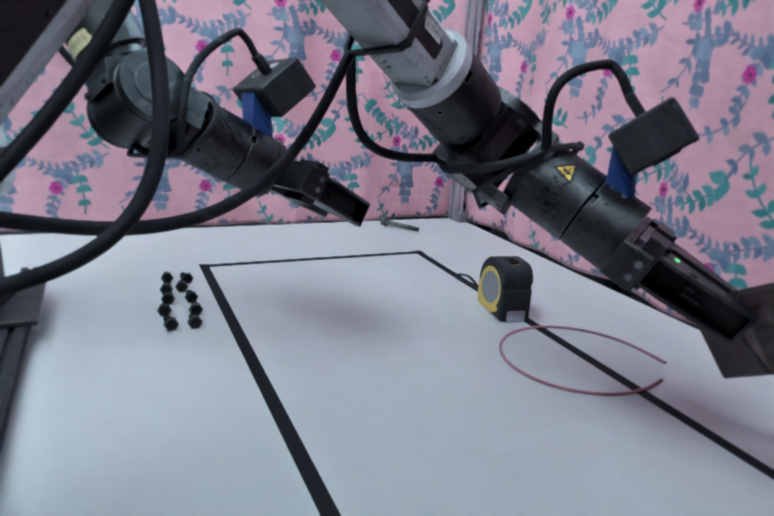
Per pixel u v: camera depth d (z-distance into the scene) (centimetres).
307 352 61.3
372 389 55.0
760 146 65.8
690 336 71.0
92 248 24.9
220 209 33.3
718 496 43.6
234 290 76.5
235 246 94.5
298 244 97.5
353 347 63.0
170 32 96.1
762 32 65.0
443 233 109.5
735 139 68.4
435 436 48.5
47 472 41.8
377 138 112.0
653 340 69.3
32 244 89.5
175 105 51.4
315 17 103.0
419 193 119.8
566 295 81.9
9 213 25.3
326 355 60.9
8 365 51.1
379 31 38.1
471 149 47.1
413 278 84.9
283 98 56.5
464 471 44.5
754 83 66.0
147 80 50.1
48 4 24.4
